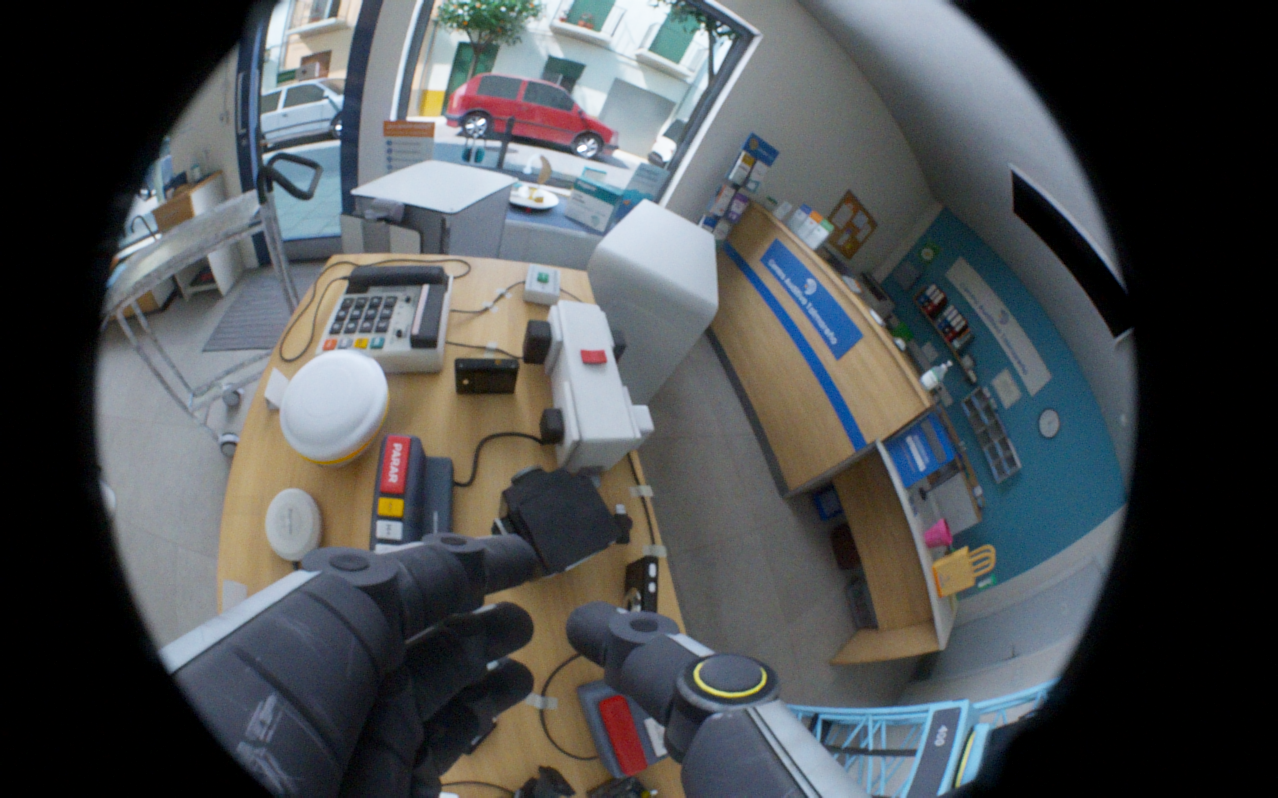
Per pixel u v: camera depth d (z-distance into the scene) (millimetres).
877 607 1172
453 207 662
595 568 358
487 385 421
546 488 271
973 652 753
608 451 382
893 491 1264
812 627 1239
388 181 658
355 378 270
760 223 1793
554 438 385
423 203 632
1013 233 726
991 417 1472
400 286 452
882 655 849
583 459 387
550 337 452
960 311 1751
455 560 73
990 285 1353
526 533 238
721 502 1534
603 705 210
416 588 53
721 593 1228
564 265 1583
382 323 370
